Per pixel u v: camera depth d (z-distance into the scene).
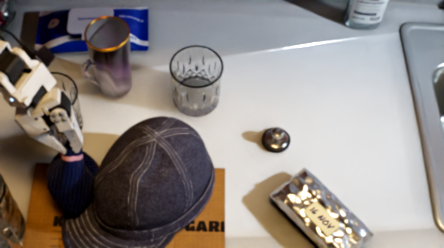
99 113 1.044
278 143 1.012
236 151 1.014
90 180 0.896
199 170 0.898
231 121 1.044
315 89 1.085
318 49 1.133
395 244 0.934
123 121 1.037
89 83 1.076
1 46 0.757
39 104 0.790
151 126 0.880
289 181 0.953
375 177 0.996
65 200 0.896
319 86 1.088
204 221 0.942
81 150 0.882
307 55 1.124
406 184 0.990
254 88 1.081
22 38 1.126
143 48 1.100
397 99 1.079
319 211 0.915
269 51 1.126
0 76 0.738
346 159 1.012
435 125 1.051
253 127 1.039
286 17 1.171
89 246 0.903
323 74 1.103
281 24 1.162
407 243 0.935
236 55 1.119
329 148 1.022
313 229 0.908
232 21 1.161
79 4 1.174
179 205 0.890
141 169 0.853
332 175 0.995
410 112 1.066
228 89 1.078
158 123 0.888
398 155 1.019
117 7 1.136
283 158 1.009
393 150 1.024
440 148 1.027
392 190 0.984
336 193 0.979
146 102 1.059
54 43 1.086
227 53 1.120
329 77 1.100
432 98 1.081
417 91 1.084
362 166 1.006
